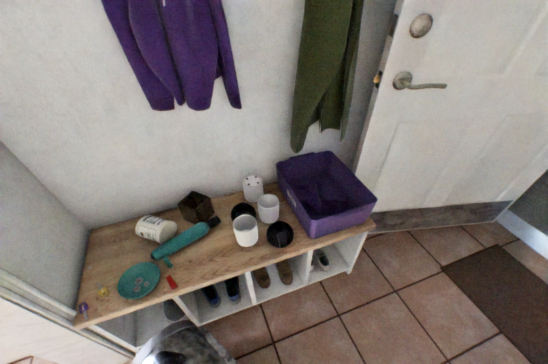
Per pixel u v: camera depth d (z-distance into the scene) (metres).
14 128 0.685
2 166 0.672
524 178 1.264
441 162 1.123
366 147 1.013
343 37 0.666
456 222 1.500
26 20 0.556
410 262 1.366
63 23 0.580
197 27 0.602
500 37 0.760
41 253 0.719
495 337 1.095
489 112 0.952
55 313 0.692
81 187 0.870
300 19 0.753
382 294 1.240
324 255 1.248
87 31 0.604
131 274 0.843
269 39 0.760
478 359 1.037
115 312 0.765
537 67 0.841
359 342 1.088
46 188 0.825
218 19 0.590
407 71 0.802
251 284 0.996
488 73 0.845
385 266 1.350
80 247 0.916
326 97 0.892
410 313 1.173
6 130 0.681
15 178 0.705
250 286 1.005
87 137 0.766
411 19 0.699
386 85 0.831
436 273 1.319
